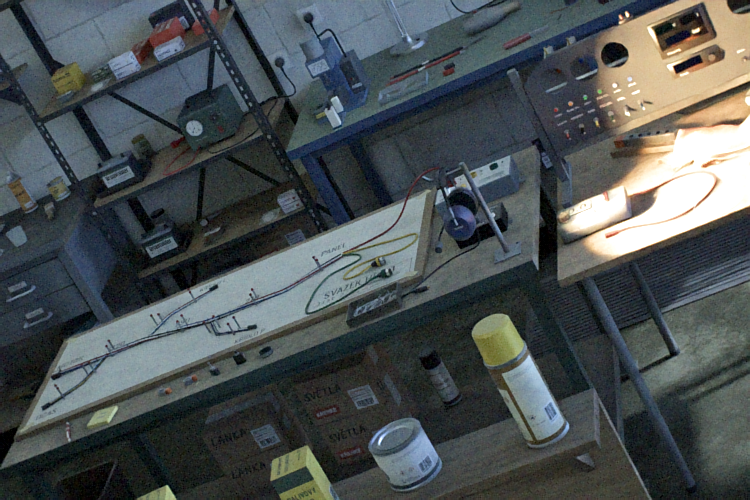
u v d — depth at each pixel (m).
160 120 7.249
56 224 6.983
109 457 6.958
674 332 5.648
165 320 5.483
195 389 4.939
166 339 5.338
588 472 2.568
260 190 7.342
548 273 6.492
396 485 2.515
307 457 2.517
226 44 7.065
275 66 7.051
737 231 6.035
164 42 6.770
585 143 4.957
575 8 6.253
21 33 7.146
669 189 4.677
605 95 4.882
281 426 5.604
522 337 6.139
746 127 4.725
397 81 6.509
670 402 5.286
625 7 6.016
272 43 7.040
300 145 6.403
